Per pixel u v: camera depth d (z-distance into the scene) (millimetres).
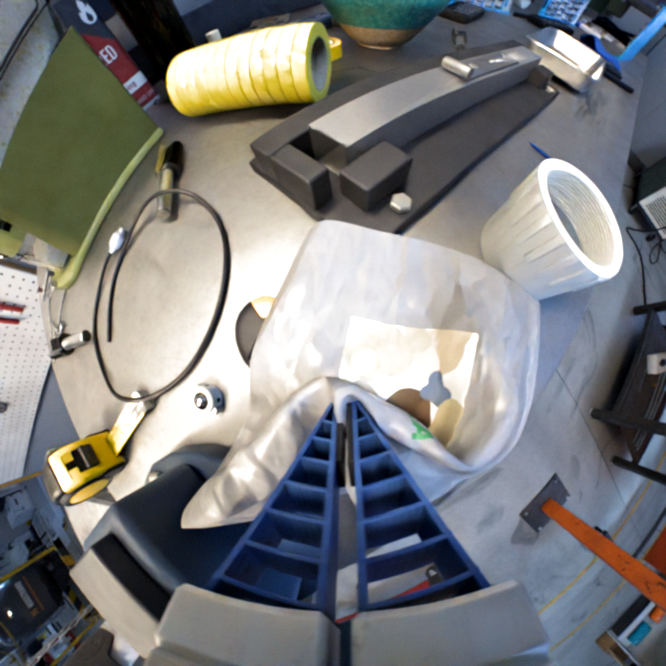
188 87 114
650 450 715
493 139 128
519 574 758
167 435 136
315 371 111
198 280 146
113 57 101
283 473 81
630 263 911
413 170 129
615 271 61
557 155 135
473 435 75
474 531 867
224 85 117
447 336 101
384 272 122
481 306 101
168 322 145
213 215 145
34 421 399
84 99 76
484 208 135
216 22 171
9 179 58
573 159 133
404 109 101
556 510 713
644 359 663
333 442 66
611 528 679
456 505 904
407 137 126
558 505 727
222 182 154
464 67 92
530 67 115
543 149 137
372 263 122
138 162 170
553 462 864
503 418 72
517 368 84
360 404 86
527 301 107
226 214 150
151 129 158
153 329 146
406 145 132
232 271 144
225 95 127
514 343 90
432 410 100
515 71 111
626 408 654
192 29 160
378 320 118
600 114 137
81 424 145
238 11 170
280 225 145
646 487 668
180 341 143
